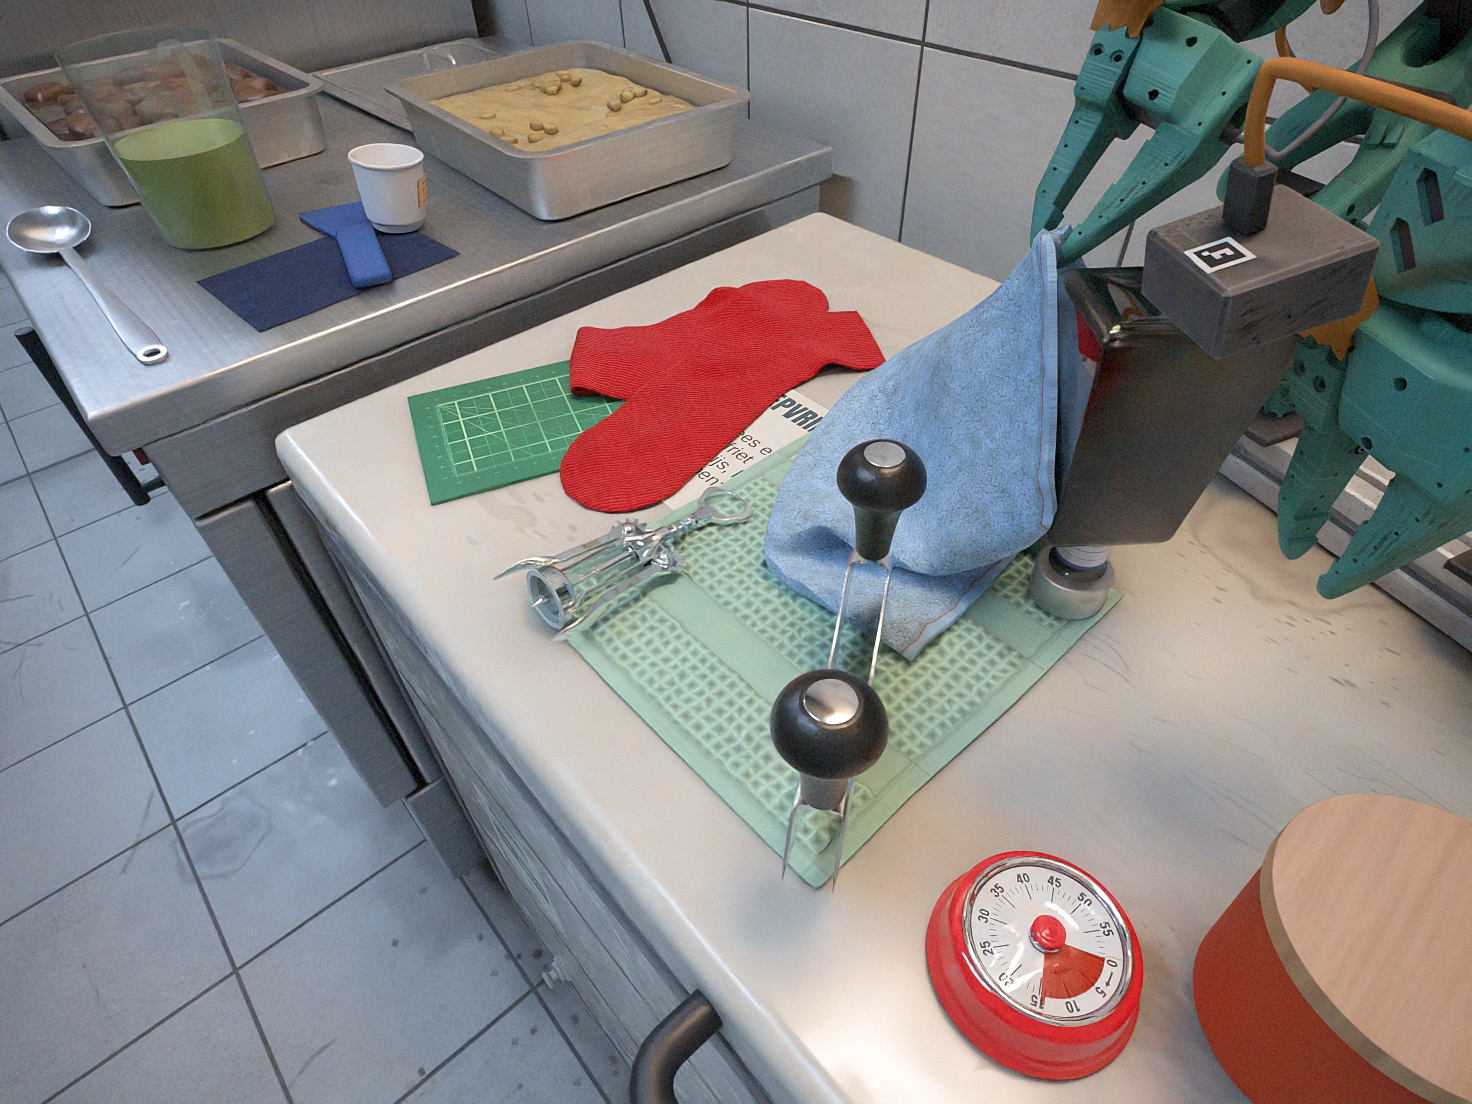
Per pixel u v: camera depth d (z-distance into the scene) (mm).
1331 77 196
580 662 437
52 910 1226
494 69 927
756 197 844
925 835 363
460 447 570
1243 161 225
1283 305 224
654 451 556
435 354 700
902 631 426
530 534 509
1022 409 389
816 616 452
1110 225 362
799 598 461
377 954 1168
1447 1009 225
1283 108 598
